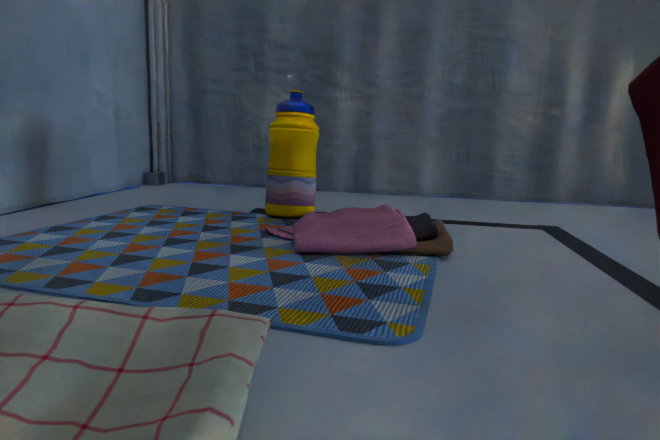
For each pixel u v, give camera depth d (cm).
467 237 61.6
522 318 34.8
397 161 100.7
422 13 94.4
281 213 67.2
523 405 23.5
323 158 102.7
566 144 95.4
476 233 64.3
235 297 36.1
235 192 95.8
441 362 27.7
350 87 99.4
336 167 101.9
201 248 50.1
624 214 85.6
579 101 94.2
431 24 94.4
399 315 33.7
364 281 41.1
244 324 22.8
